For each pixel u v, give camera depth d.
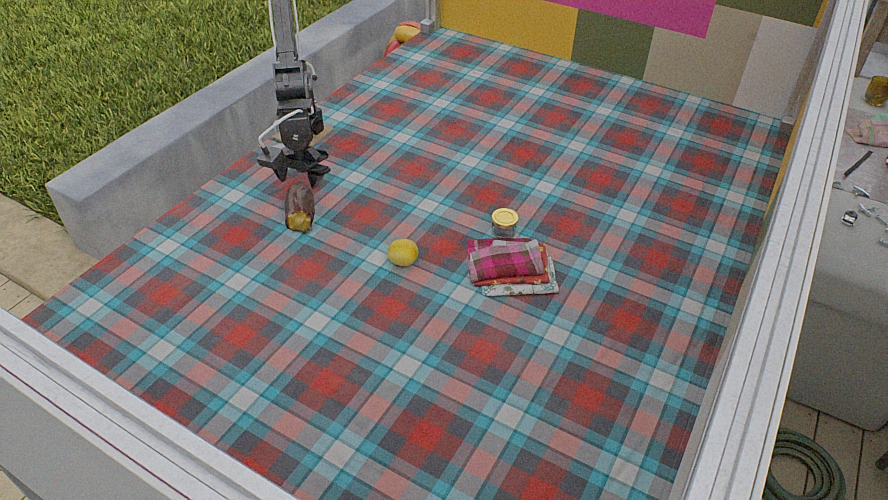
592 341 1.279
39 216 2.558
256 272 1.405
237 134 2.714
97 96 3.029
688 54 1.924
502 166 1.699
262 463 1.079
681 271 1.425
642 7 1.910
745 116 1.903
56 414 0.474
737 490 0.438
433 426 1.136
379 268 1.419
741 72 1.875
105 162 2.315
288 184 1.632
